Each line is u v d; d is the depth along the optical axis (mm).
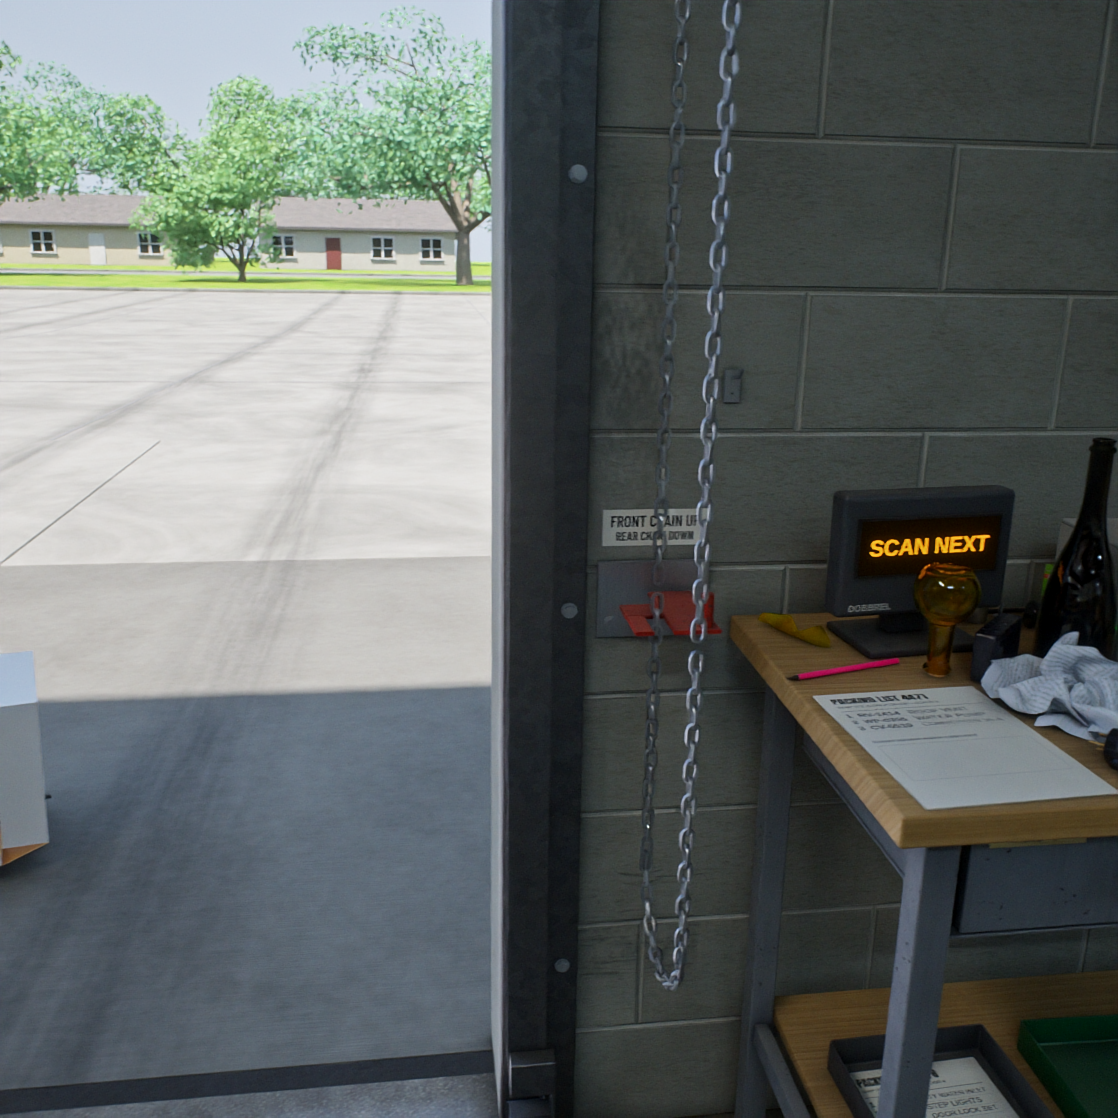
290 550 5351
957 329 1574
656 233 1478
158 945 2335
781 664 1422
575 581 1577
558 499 1541
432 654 4026
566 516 1549
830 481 1611
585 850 1723
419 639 4177
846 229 1512
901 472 1623
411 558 5269
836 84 1458
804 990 1856
